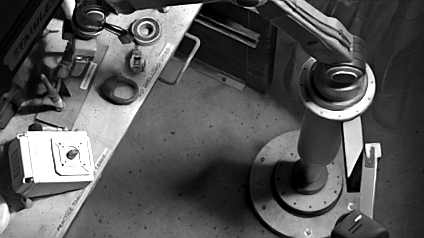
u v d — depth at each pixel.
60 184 1.777
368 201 1.587
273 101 2.869
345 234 1.269
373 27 2.953
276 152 2.755
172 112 2.868
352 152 1.861
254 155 2.804
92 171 1.794
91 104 1.910
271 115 2.851
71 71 1.768
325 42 1.632
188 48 2.850
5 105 1.841
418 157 2.781
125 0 1.544
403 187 2.747
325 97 1.853
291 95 2.874
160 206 2.754
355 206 2.680
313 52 1.670
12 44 0.906
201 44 2.759
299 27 1.584
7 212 1.804
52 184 1.766
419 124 2.821
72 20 1.650
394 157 2.784
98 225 2.739
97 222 2.742
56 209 1.826
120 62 1.944
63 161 1.769
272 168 2.736
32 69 1.945
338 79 1.751
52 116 1.892
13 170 1.784
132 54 1.921
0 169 1.863
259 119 2.848
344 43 1.656
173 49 1.951
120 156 2.819
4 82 0.930
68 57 1.827
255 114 2.855
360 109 1.872
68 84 1.918
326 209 2.658
